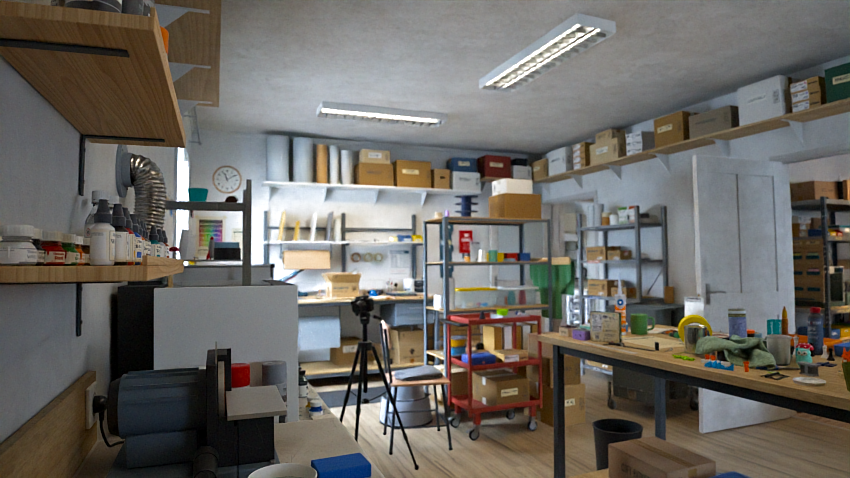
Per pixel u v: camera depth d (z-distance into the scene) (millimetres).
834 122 3590
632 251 5485
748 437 3494
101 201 604
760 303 3818
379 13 2961
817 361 1705
